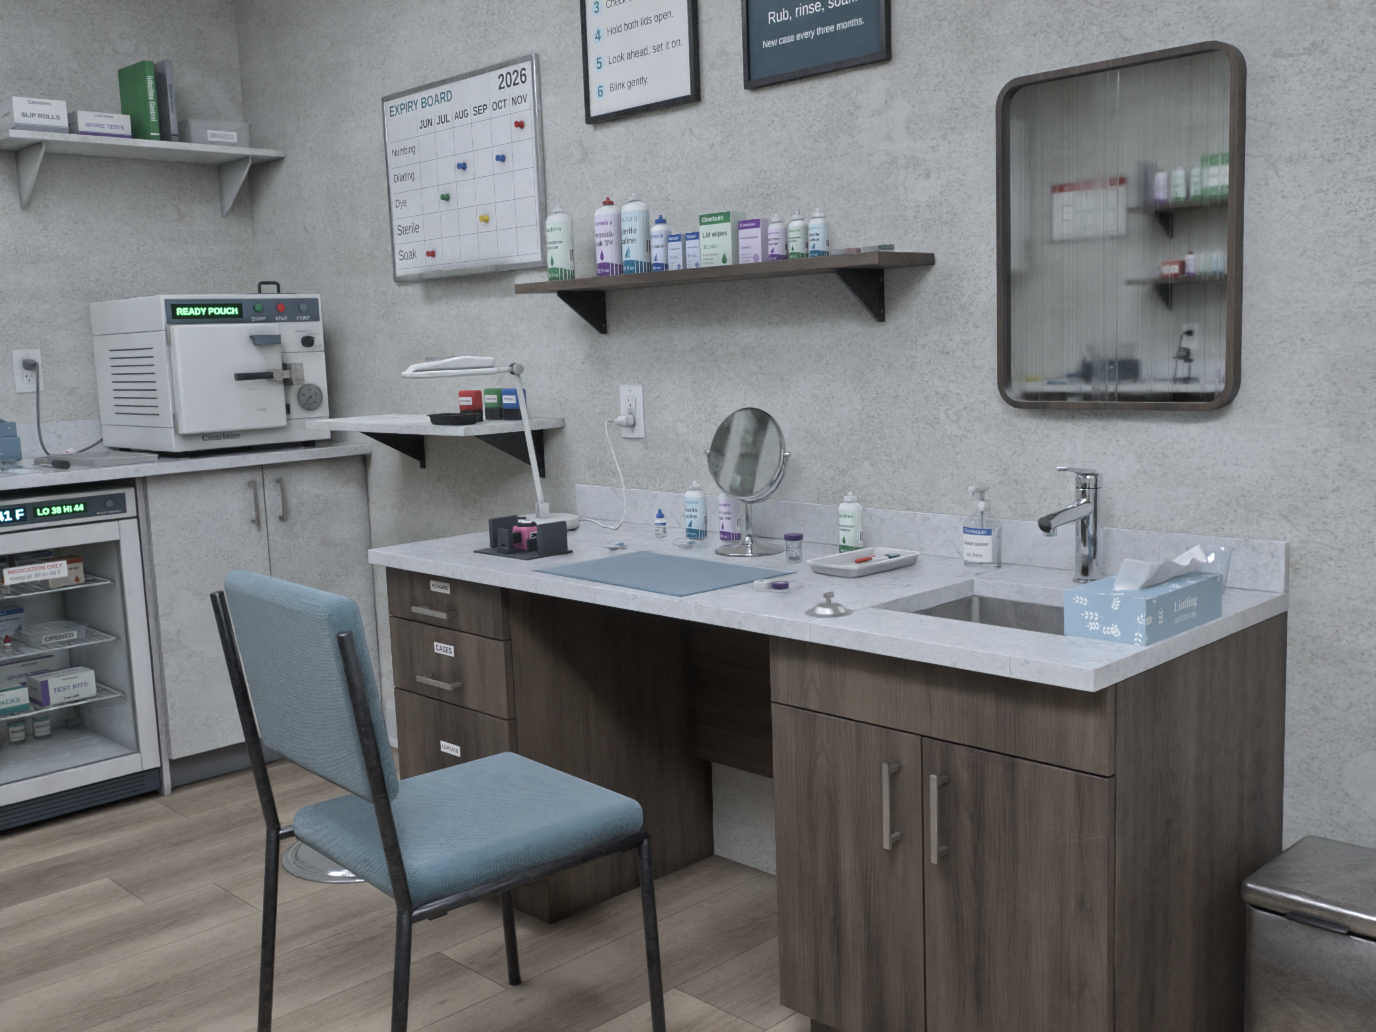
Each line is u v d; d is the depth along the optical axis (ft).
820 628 6.390
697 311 9.493
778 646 6.784
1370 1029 5.791
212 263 13.778
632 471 10.198
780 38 8.594
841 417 8.670
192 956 8.666
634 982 8.091
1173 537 7.071
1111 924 5.641
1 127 12.038
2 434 11.843
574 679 8.944
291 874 9.961
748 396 9.238
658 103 9.429
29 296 12.555
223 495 11.975
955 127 7.797
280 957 8.604
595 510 10.468
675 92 9.324
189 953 8.711
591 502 10.492
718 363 9.406
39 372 12.647
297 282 13.509
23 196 12.348
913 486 8.324
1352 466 6.444
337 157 12.680
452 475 11.943
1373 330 6.302
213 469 11.892
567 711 8.920
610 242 9.549
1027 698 5.761
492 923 8.992
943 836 6.177
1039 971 5.887
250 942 8.840
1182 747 5.994
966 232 7.830
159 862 10.303
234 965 8.516
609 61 9.766
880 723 6.365
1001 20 7.500
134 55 13.080
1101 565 7.142
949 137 7.834
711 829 9.996
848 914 6.661
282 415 12.252
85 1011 7.987
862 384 8.514
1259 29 6.508
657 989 6.940
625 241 9.401
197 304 11.774
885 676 6.308
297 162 13.223
